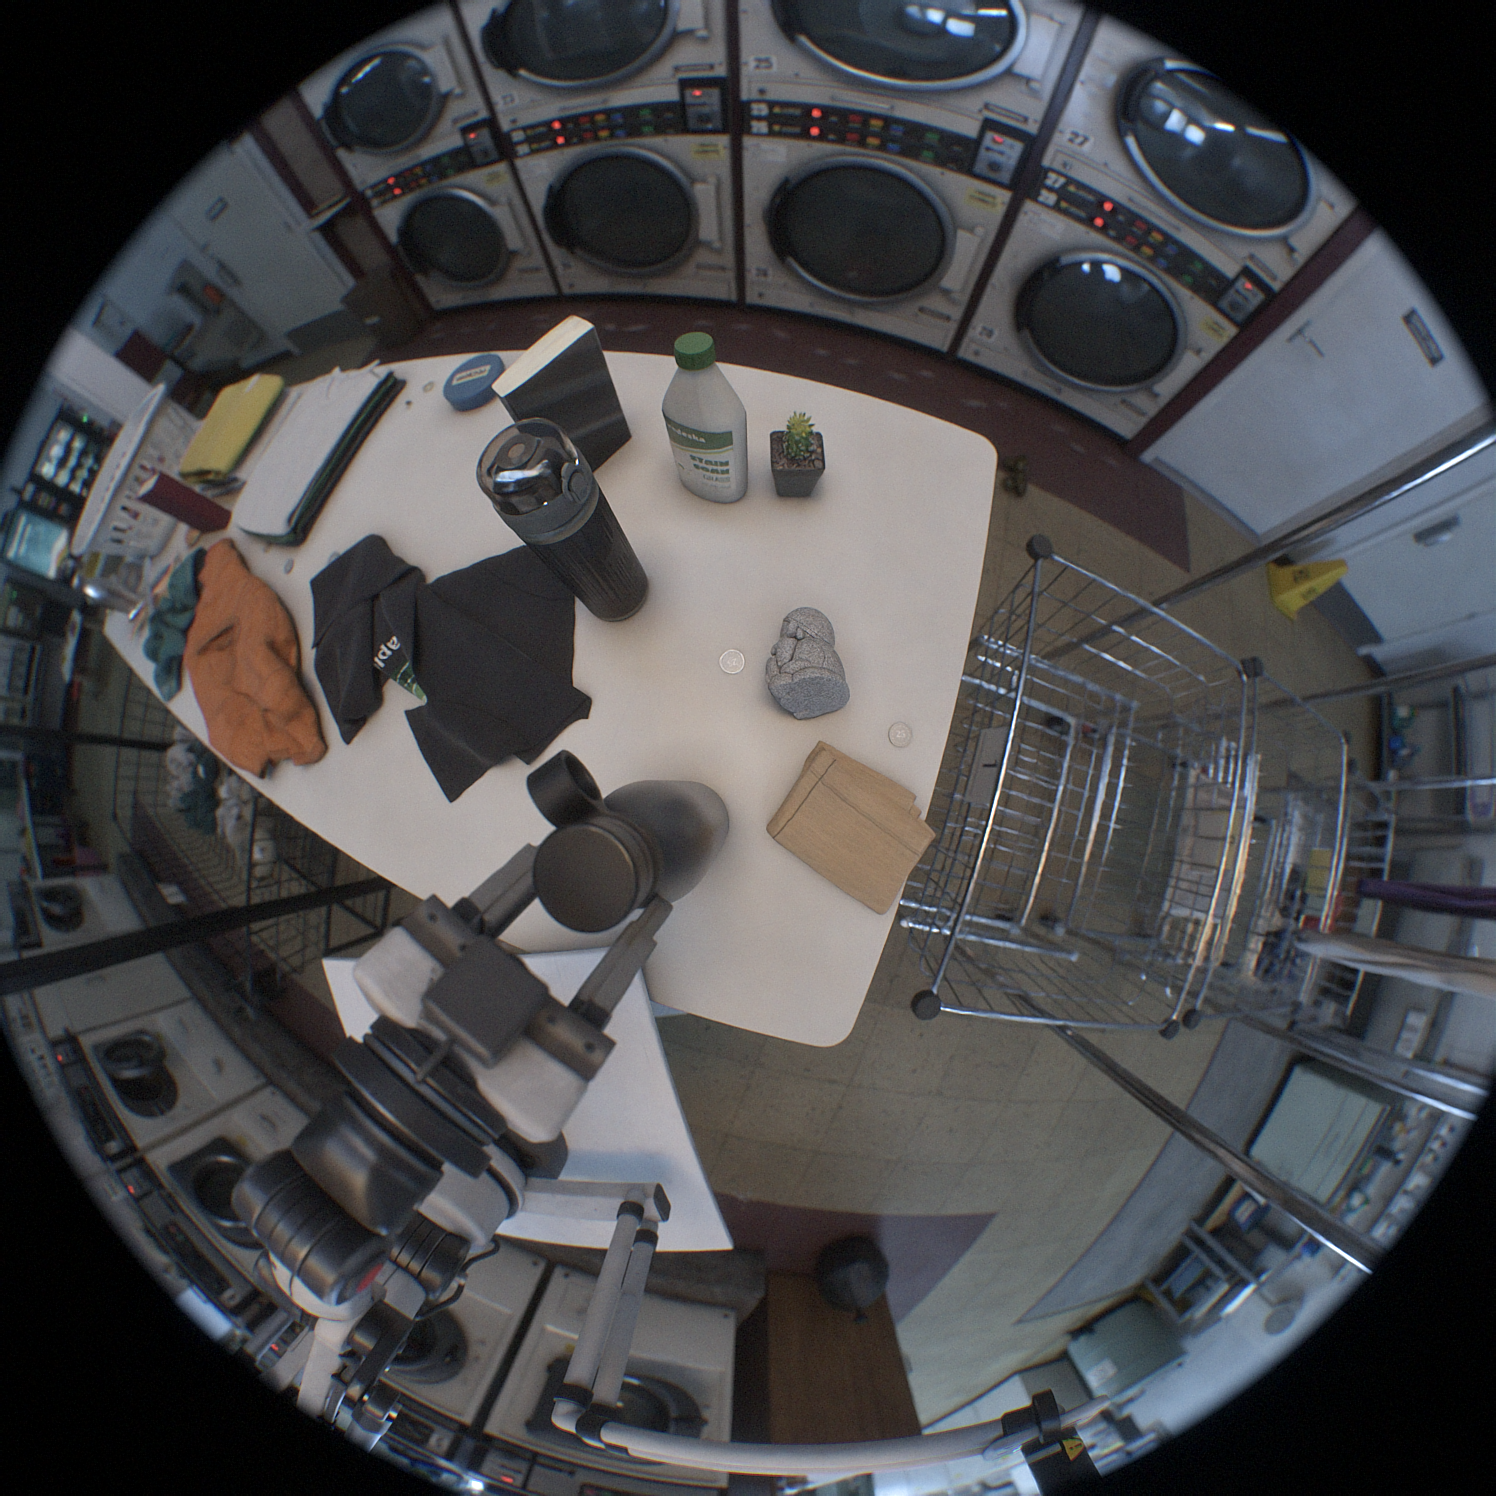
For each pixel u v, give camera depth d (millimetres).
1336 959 322
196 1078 639
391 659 452
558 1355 517
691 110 531
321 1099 1000
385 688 464
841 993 439
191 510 389
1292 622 1375
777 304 1371
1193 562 1386
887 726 461
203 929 427
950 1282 1124
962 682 1337
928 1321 1088
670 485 482
